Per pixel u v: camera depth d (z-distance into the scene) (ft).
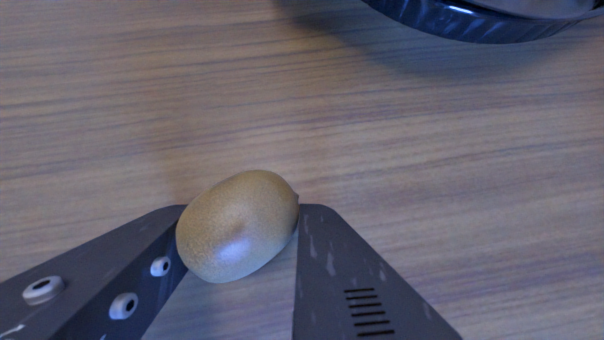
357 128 0.417
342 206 0.379
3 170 0.375
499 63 0.466
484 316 0.343
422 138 0.416
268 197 0.234
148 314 0.218
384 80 0.446
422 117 0.428
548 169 0.409
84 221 0.359
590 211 0.391
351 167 0.397
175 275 0.264
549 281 0.359
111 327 0.176
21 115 0.402
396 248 0.365
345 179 0.391
